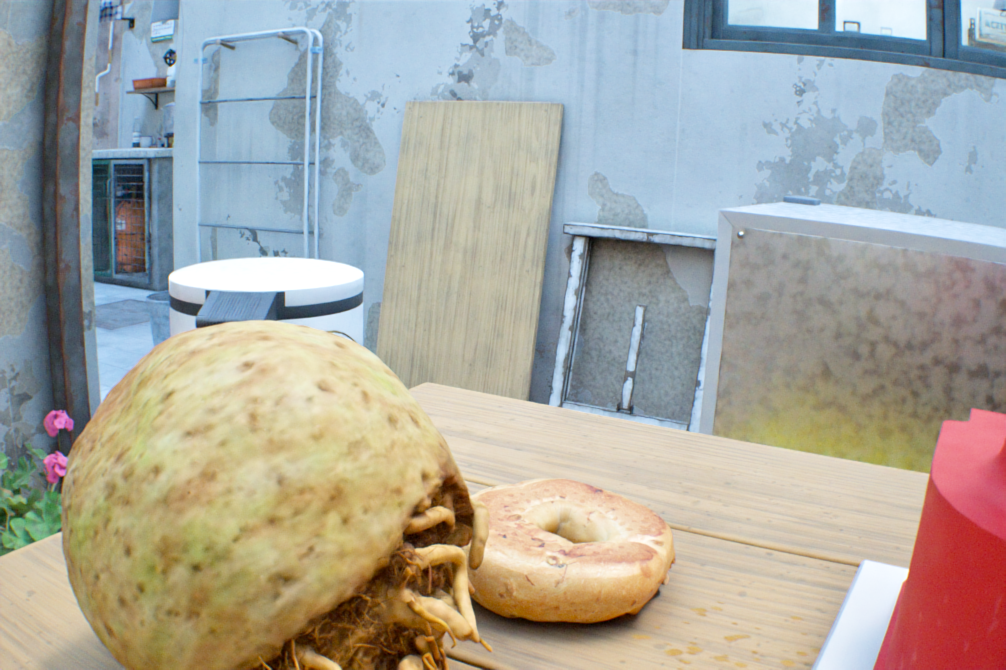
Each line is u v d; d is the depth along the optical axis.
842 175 2.091
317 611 0.209
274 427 0.211
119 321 4.189
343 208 2.820
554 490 0.378
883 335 1.013
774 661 0.302
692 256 2.319
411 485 0.231
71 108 1.529
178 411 0.211
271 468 0.208
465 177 2.520
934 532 0.225
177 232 3.214
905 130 1.991
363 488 0.219
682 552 0.391
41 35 1.490
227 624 0.204
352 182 2.784
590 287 2.474
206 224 3.043
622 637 0.319
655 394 2.445
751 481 0.479
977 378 0.958
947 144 1.946
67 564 0.226
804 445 1.090
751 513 0.435
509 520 0.349
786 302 1.071
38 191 1.577
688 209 2.299
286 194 2.922
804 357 1.071
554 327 2.551
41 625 0.289
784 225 1.054
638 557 0.328
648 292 2.397
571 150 2.420
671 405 2.428
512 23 2.423
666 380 2.421
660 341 2.408
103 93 6.627
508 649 0.309
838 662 0.270
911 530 0.413
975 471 0.239
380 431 0.230
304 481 0.210
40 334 1.640
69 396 1.644
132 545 0.204
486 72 2.492
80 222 1.692
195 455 0.205
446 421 0.562
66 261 1.591
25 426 1.629
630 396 2.313
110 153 4.972
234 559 0.201
